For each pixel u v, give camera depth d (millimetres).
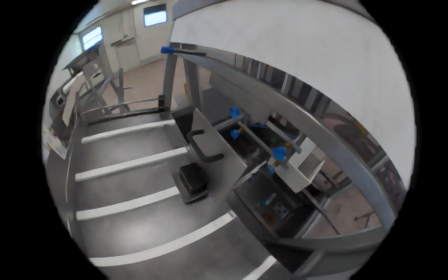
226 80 264
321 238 416
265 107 204
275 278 194
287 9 110
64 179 125
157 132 586
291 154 440
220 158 296
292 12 107
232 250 283
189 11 311
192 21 320
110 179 309
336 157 126
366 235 127
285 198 1518
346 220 1223
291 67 146
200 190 392
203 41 291
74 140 255
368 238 106
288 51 141
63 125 301
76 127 278
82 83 334
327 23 79
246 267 237
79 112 313
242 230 348
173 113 904
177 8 362
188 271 191
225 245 293
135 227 238
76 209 132
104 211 206
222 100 1217
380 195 62
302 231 677
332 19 70
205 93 1040
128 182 340
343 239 232
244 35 189
